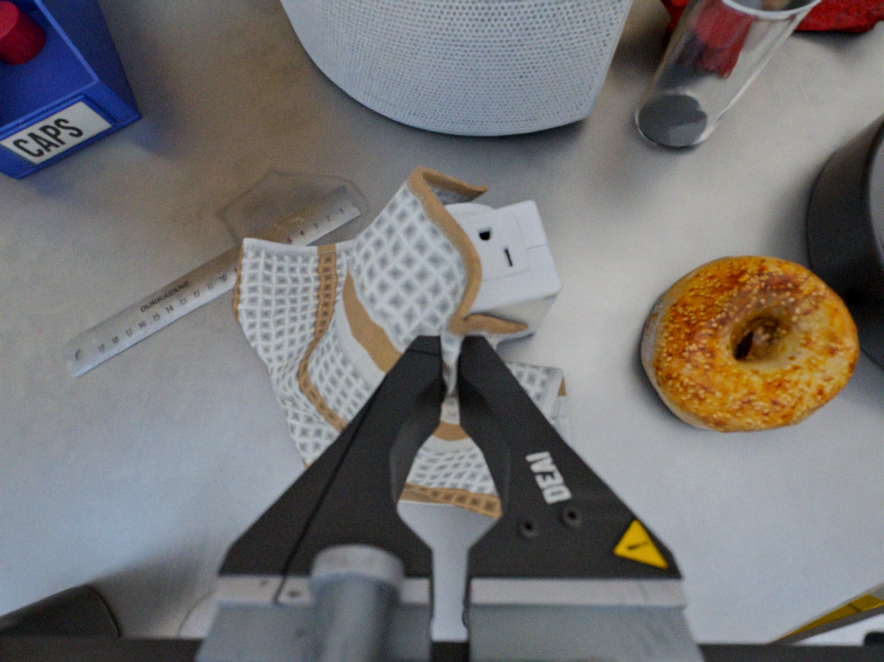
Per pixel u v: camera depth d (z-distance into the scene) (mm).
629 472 200
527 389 201
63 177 283
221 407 229
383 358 152
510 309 155
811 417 198
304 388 188
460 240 134
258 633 67
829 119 237
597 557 75
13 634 73
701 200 232
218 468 220
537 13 173
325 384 175
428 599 70
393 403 108
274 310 221
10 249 271
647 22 268
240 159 272
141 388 237
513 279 149
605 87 258
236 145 275
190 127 283
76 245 267
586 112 235
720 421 179
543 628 68
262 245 227
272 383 221
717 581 185
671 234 229
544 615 69
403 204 143
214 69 295
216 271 250
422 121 249
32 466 231
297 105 279
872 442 193
